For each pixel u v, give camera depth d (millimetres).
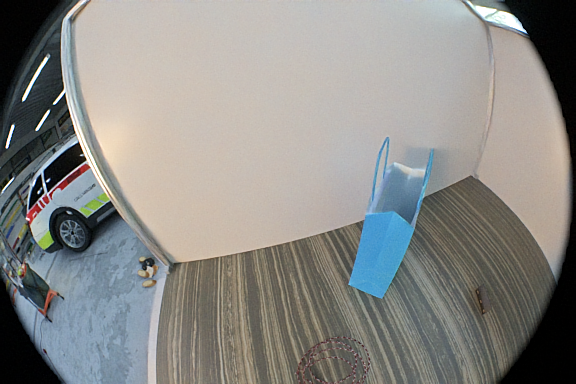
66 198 1118
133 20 126
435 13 158
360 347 226
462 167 472
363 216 476
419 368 140
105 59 146
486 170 432
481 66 228
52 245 955
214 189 342
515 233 222
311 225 452
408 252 365
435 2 135
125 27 128
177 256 438
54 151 975
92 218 1474
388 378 152
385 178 312
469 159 459
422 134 354
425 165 417
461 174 496
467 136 388
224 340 273
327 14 191
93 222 1499
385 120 320
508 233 244
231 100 257
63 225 1149
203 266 439
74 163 1796
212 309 335
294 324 294
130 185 295
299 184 373
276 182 360
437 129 353
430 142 373
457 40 193
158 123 248
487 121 355
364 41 223
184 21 162
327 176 374
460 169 475
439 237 365
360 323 267
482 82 265
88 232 1460
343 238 450
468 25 144
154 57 183
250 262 436
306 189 384
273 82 253
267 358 239
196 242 417
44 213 827
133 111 222
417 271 317
